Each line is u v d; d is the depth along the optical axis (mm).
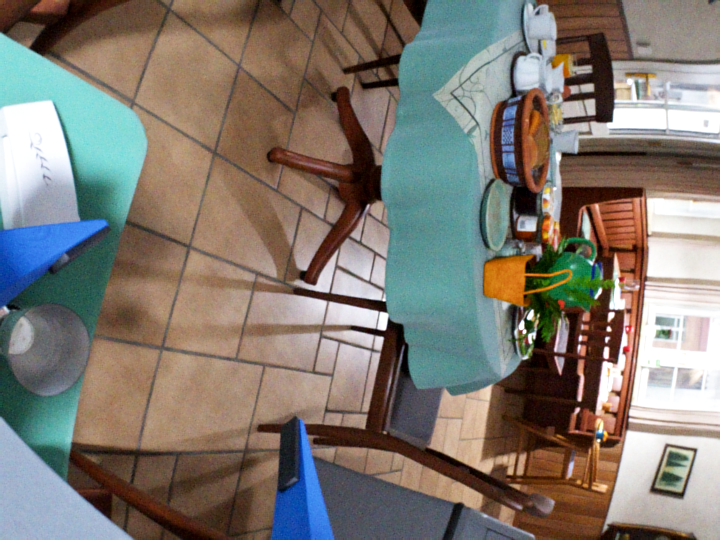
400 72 1148
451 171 1062
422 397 1590
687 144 3029
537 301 1095
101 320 1167
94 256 377
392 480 2525
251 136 1539
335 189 1936
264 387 1667
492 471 4089
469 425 3479
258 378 1639
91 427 1153
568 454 3909
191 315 1392
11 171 298
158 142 1266
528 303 1129
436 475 3028
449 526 1514
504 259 1141
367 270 2177
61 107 342
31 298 336
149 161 1248
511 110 1091
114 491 905
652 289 4845
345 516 1669
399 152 1097
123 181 393
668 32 2083
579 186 3765
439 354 1271
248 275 1568
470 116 1067
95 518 52
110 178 384
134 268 1234
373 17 2077
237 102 1482
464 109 1077
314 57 1770
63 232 123
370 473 2325
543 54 1431
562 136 1617
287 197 1702
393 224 1159
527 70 1207
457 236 1087
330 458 2032
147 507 846
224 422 1525
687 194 3516
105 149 378
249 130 1530
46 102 311
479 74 1080
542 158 1217
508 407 4336
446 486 3192
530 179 1104
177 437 1377
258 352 1631
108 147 380
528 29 1297
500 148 1107
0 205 310
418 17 1545
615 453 4668
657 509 4228
